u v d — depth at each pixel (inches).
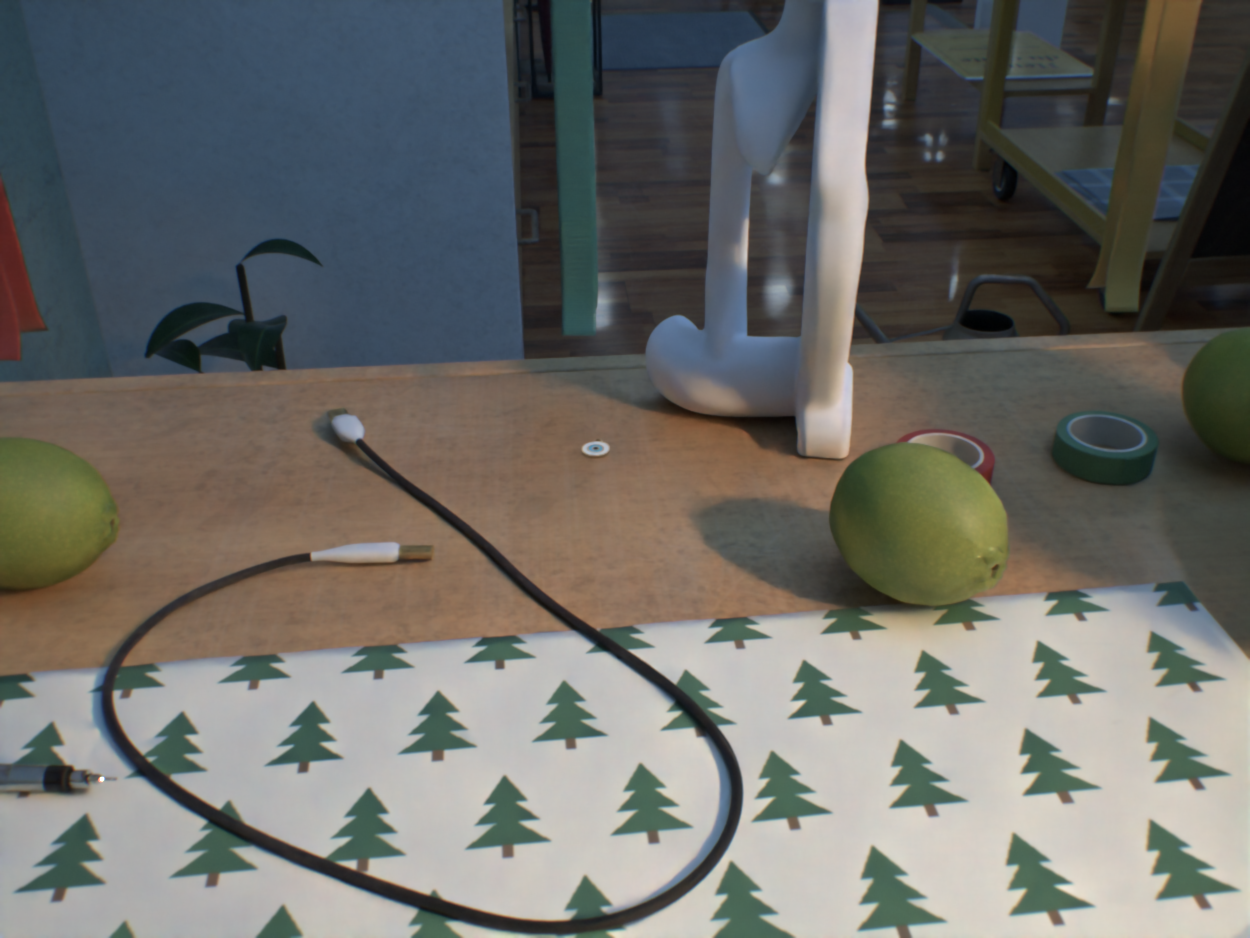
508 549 20.86
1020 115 171.40
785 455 23.43
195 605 19.62
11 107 59.90
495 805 15.93
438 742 16.93
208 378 26.36
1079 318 113.89
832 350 21.78
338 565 20.52
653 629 18.96
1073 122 168.24
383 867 15.09
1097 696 17.60
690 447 23.72
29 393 25.90
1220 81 186.07
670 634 18.85
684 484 22.58
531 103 179.13
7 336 22.22
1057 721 17.17
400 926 14.34
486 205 68.76
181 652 18.64
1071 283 120.88
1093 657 18.32
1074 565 20.32
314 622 19.23
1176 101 21.78
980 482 18.36
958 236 132.01
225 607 19.57
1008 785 16.15
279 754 16.76
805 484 22.54
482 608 19.49
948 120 169.63
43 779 15.96
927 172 150.51
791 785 16.17
